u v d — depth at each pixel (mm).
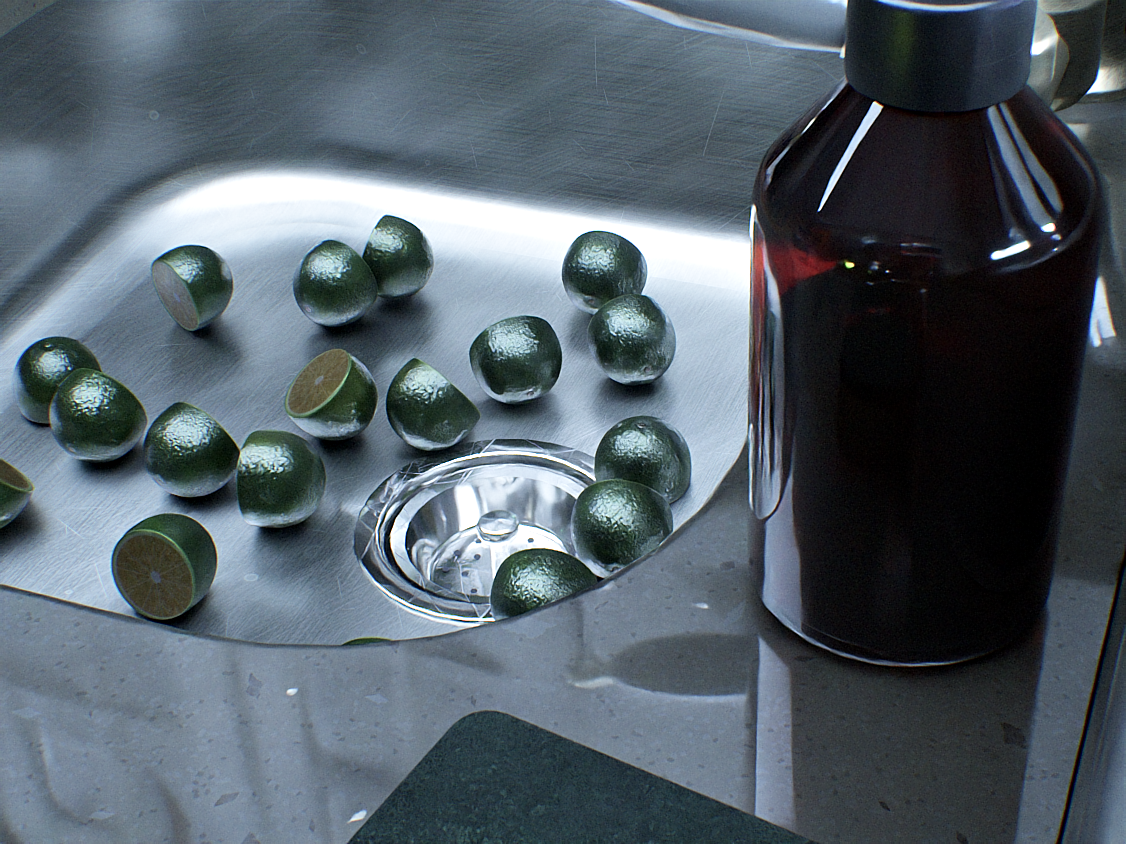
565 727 393
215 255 831
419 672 409
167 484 728
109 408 744
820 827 367
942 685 398
